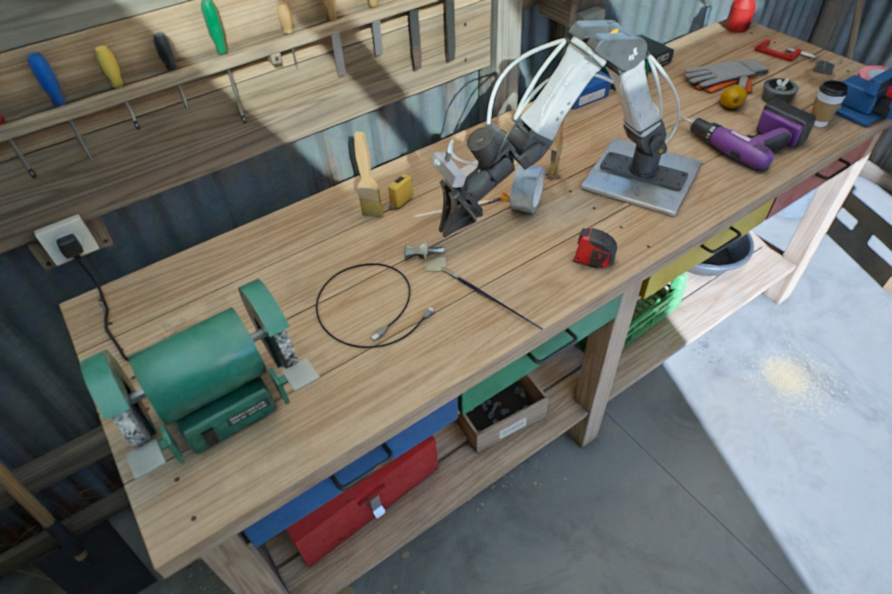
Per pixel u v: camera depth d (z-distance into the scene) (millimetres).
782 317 2292
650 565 1707
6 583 1739
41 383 1481
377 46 1338
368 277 1286
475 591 1678
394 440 1171
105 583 1632
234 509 951
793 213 2639
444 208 1279
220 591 1703
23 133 1020
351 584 1703
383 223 1401
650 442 1964
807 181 1660
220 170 1425
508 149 1202
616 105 1713
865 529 1753
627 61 1155
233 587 1168
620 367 1914
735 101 1631
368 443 1040
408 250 1314
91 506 1812
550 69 1879
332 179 1643
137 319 1229
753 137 1511
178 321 1221
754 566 1695
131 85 1083
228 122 1275
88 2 1008
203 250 1362
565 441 1977
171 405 911
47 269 1261
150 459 880
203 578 1728
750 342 2219
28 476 1562
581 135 1613
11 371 1421
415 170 1536
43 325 1398
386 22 1350
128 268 1434
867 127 1589
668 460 1919
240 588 1187
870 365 2132
